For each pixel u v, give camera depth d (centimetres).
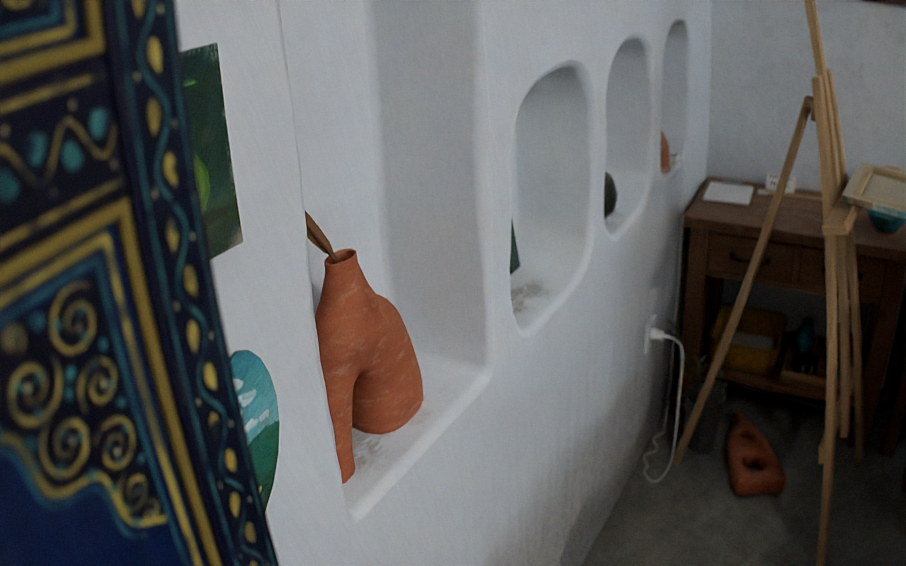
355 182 108.4
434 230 112.5
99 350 27.1
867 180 169.0
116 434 28.2
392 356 100.5
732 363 240.6
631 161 188.9
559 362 146.5
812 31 158.8
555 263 152.8
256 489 37.3
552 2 117.0
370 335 95.3
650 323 207.8
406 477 99.2
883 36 209.1
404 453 100.4
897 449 220.7
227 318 65.6
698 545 194.6
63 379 25.3
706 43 233.2
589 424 173.1
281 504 76.1
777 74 232.0
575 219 152.8
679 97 221.1
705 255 226.6
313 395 78.5
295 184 70.7
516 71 109.0
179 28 54.8
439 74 102.5
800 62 226.5
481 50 99.0
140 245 28.2
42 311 24.1
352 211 108.9
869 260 201.3
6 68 20.8
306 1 91.8
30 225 22.7
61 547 25.2
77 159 24.4
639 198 186.6
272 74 65.1
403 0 100.3
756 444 222.2
